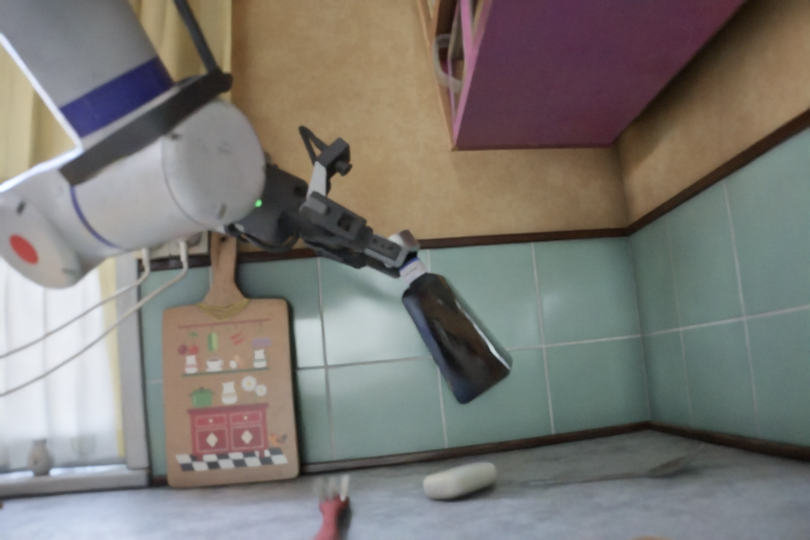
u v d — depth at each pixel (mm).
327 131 814
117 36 337
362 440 766
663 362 803
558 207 878
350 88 829
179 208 374
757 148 538
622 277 878
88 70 329
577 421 835
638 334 873
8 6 296
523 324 836
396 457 762
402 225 822
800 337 510
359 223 535
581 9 469
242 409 699
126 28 343
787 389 534
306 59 820
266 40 809
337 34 835
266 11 814
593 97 651
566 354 844
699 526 366
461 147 763
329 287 782
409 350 796
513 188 866
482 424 805
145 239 411
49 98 337
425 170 839
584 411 839
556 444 812
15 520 509
